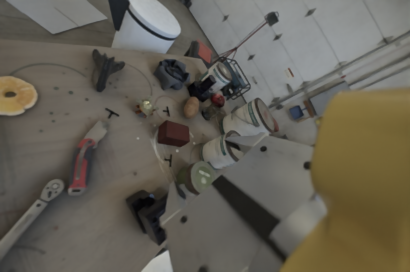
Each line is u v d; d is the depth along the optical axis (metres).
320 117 2.339
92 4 1.162
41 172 0.188
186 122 0.482
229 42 2.757
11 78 0.187
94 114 0.281
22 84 0.196
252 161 0.112
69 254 0.175
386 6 1.381
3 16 0.640
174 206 0.124
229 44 2.773
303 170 0.080
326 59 1.973
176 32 0.767
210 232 0.080
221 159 0.411
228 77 0.587
